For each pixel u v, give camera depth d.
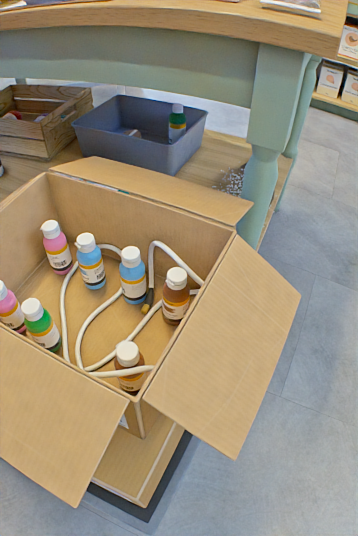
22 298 0.547
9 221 0.478
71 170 0.502
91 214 0.528
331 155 1.541
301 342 0.968
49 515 0.727
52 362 0.320
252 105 0.442
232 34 0.341
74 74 0.543
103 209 0.505
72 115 1.092
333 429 0.817
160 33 0.426
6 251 0.498
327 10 0.409
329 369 0.914
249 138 0.486
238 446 0.327
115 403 0.299
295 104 0.426
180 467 0.640
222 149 1.097
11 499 0.746
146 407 0.343
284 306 0.410
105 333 0.506
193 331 0.344
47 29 0.484
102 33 0.459
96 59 0.503
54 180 0.507
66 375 0.315
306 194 1.352
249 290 0.392
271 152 0.493
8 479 0.775
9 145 1.093
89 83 1.811
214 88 0.464
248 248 0.412
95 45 0.481
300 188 1.376
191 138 0.983
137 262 0.467
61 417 0.308
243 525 0.702
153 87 0.506
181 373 0.325
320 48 0.307
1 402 0.326
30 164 1.088
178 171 1.024
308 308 1.033
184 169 1.030
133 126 1.177
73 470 0.296
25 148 1.076
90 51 0.494
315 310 1.028
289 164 1.048
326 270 1.117
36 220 0.531
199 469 0.785
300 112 0.931
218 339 0.354
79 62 0.519
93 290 0.551
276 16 0.322
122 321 0.517
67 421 0.306
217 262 0.386
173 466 0.639
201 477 0.774
